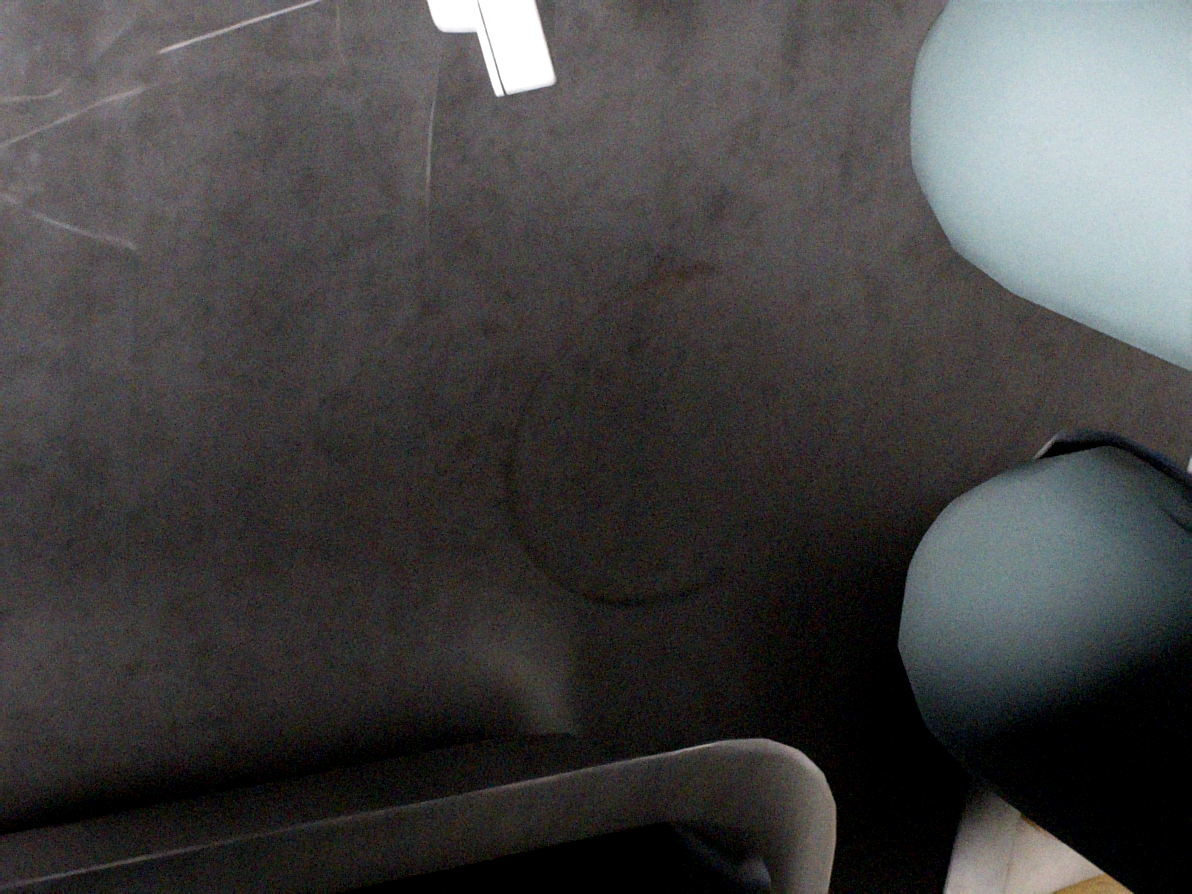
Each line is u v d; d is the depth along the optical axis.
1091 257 0.164
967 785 0.467
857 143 0.424
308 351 0.394
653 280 0.417
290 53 0.372
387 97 0.382
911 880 0.501
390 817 0.381
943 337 0.449
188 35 0.364
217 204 0.377
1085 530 0.179
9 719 0.396
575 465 0.425
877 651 0.473
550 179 0.400
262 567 0.406
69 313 0.373
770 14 0.406
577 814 0.397
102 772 0.408
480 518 0.421
